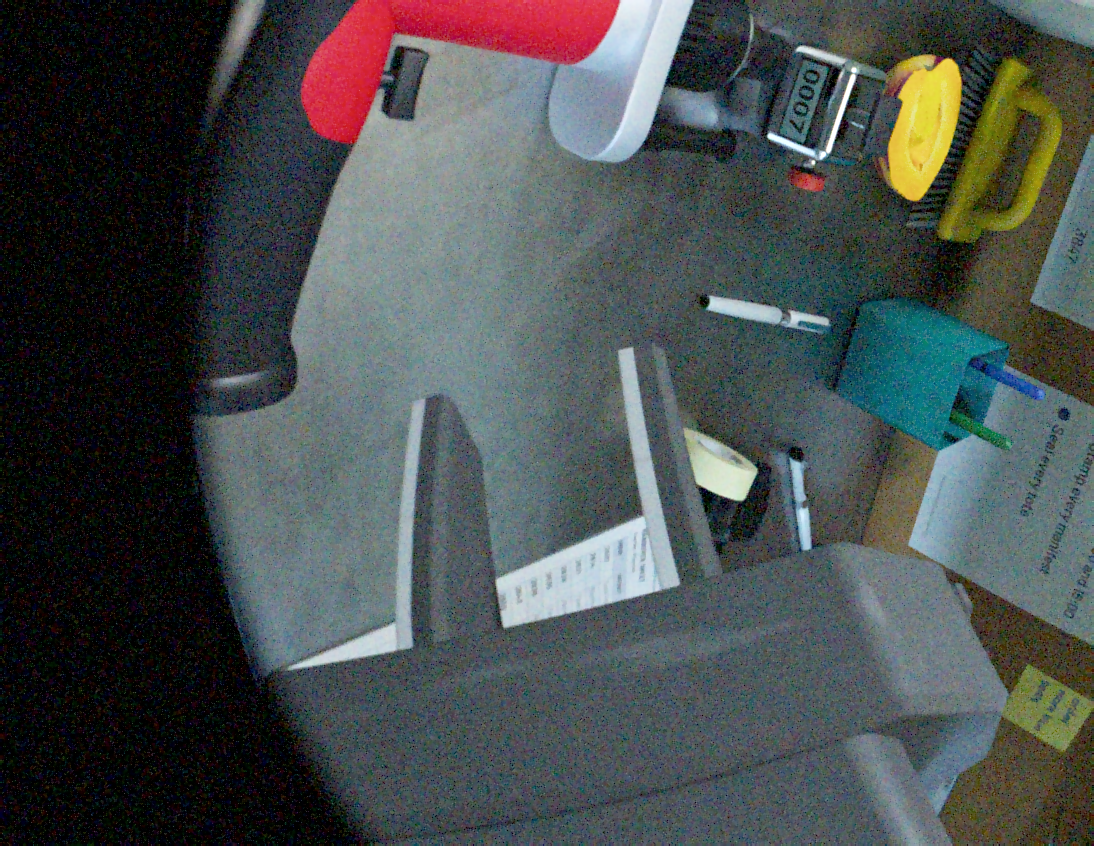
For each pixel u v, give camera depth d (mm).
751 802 69
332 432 211
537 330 314
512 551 332
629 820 63
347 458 220
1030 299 686
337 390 210
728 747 71
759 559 590
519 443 321
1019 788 739
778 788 71
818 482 639
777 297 493
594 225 327
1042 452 694
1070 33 602
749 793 70
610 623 77
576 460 365
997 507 713
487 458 303
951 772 110
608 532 404
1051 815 730
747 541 563
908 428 586
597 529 396
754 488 502
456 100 229
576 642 74
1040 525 701
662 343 404
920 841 71
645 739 69
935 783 111
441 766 56
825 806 71
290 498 192
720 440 489
